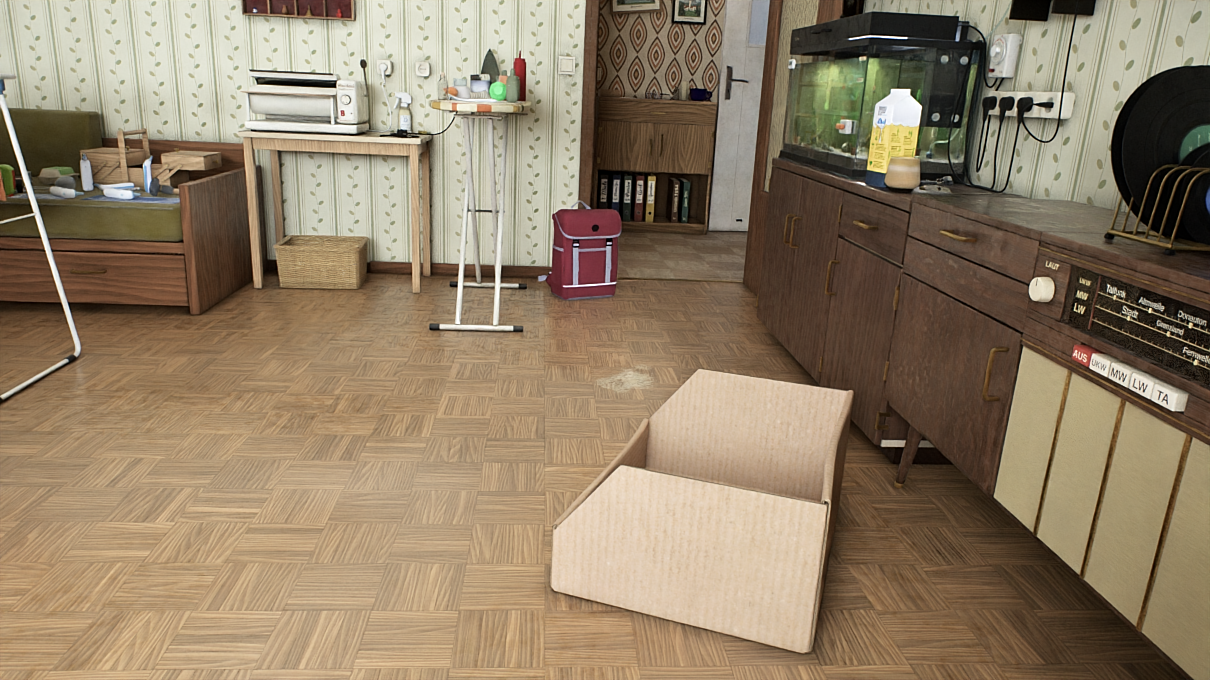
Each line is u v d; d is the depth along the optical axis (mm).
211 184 3419
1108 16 1935
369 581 1628
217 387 2589
